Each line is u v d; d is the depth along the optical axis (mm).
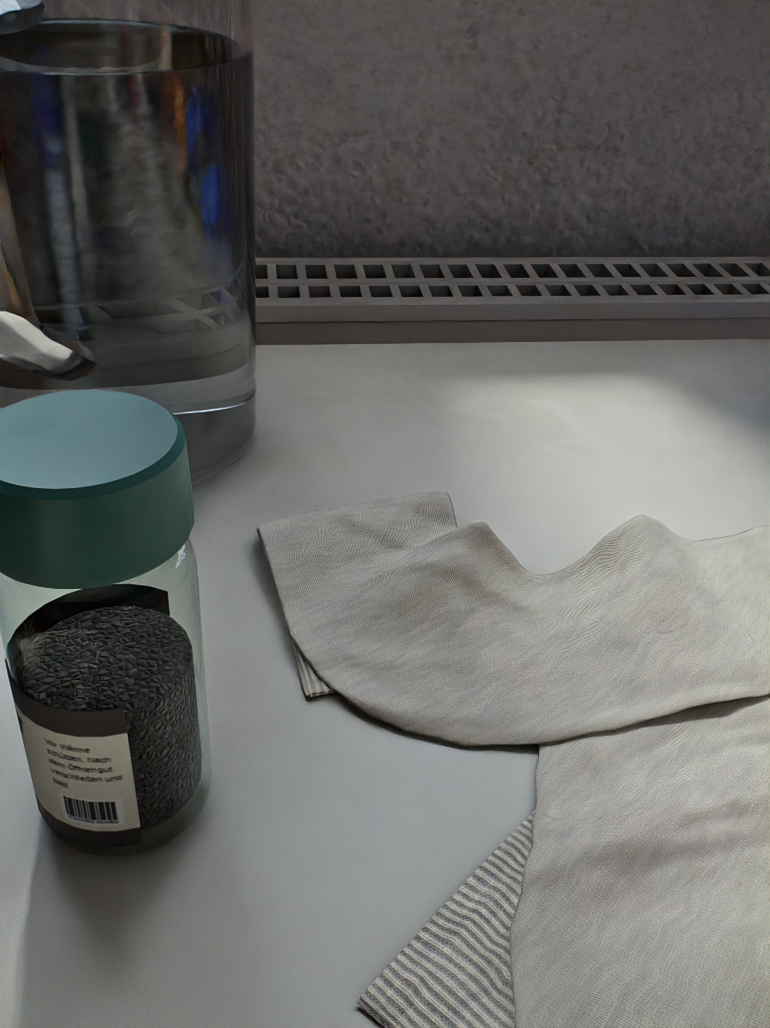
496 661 300
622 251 646
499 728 279
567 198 622
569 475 399
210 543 350
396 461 402
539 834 247
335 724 282
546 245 637
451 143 595
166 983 217
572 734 277
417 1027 209
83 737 216
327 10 547
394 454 406
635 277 586
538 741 276
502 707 285
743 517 379
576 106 592
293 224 610
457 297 549
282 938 227
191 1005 213
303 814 255
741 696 291
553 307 552
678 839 249
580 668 296
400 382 460
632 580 317
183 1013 212
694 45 581
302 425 423
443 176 605
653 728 282
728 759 270
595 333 567
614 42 575
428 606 309
